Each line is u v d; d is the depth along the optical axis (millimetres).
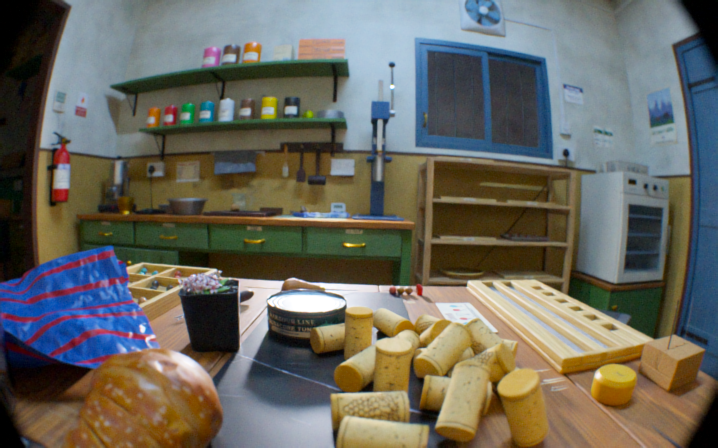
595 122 1939
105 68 1721
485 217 2006
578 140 1954
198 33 1944
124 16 1753
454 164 1816
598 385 199
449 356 237
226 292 316
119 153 2015
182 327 345
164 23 1938
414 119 1971
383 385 218
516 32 1906
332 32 1936
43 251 1348
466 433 168
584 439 157
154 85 1865
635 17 1600
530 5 1883
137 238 1609
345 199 2013
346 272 2045
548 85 1932
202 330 287
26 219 1251
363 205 2014
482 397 182
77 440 99
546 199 1989
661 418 147
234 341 298
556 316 390
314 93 1969
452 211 2007
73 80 1435
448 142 1987
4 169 1877
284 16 1931
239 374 256
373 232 1584
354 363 242
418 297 523
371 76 1955
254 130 1992
